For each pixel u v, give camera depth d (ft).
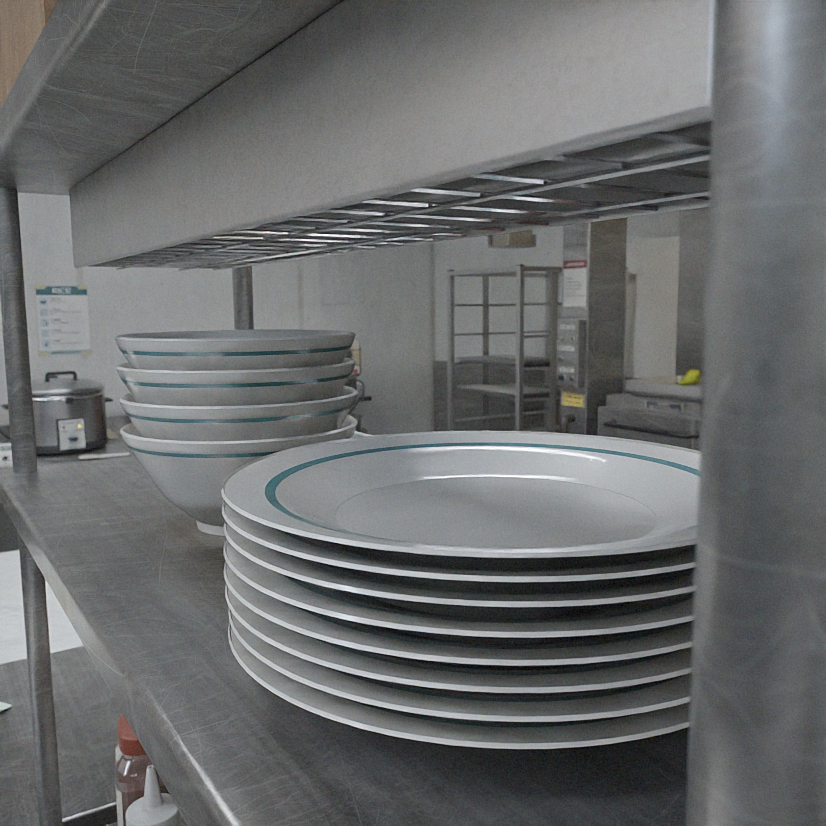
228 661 1.351
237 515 1.202
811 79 0.342
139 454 1.998
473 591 0.992
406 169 1.019
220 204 1.587
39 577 2.995
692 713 0.424
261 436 1.929
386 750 1.075
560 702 0.975
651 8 0.683
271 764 1.045
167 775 1.128
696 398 9.007
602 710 0.942
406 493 1.458
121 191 2.231
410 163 1.010
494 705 0.967
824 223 0.347
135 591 1.692
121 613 1.570
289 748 1.082
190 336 2.382
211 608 1.591
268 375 1.886
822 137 0.343
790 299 0.355
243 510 1.111
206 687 1.259
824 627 0.370
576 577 0.895
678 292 11.780
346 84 1.130
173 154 1.814
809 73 0.342
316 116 1.215
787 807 0.383
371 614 0.985
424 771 1.025
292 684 1.094
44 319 13.101
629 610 1.015
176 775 1.086
